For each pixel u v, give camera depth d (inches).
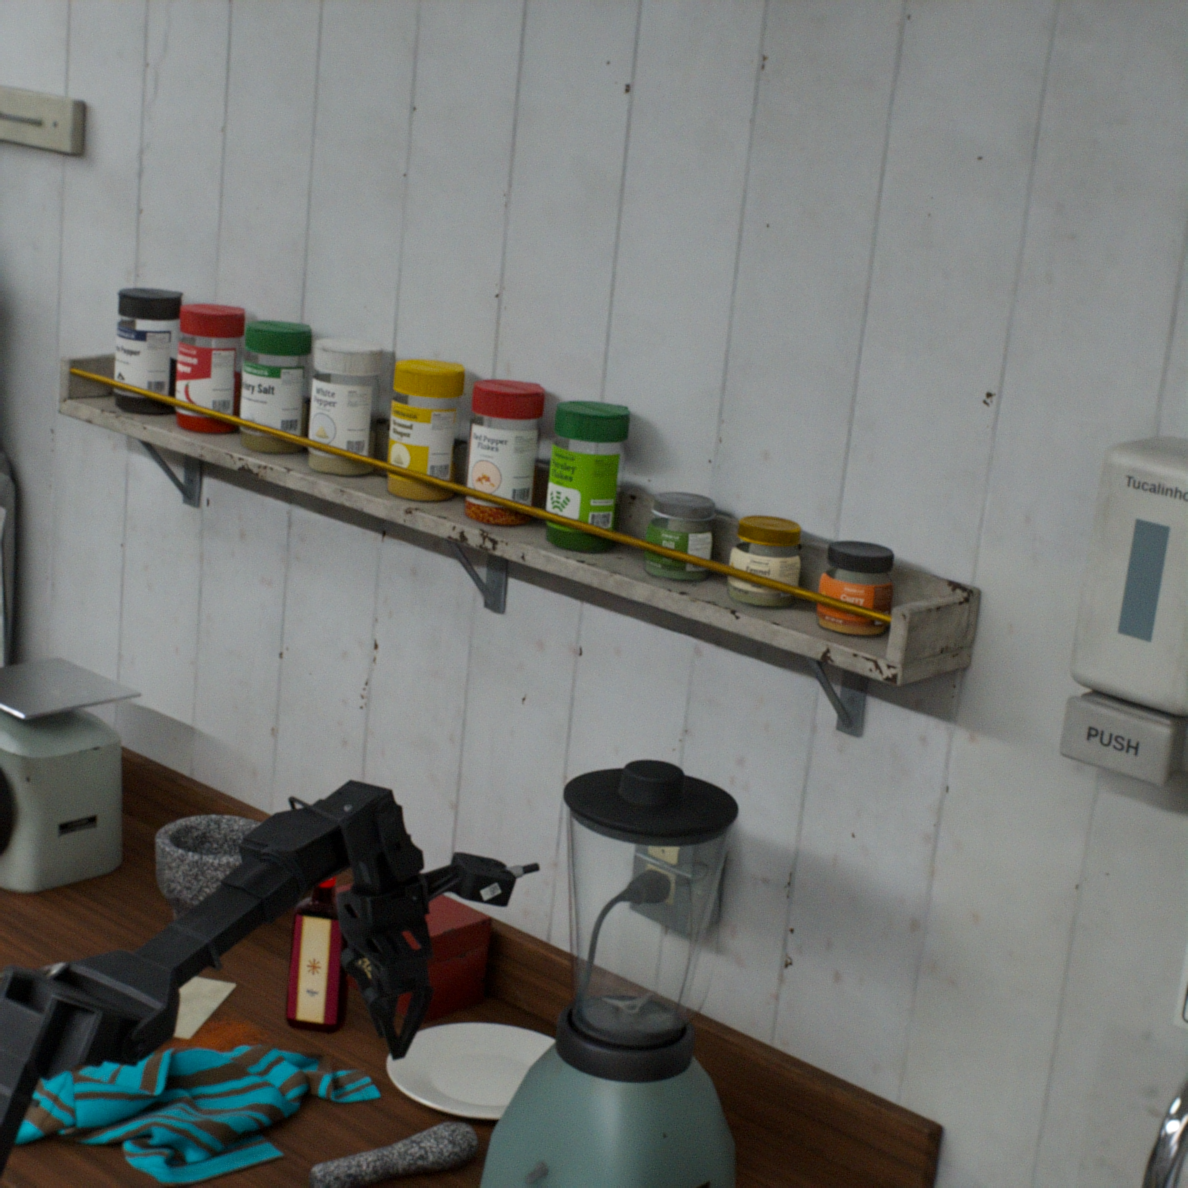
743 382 80.48
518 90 85.70
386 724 95.23
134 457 104.03
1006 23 71.73
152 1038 64.58
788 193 78.11
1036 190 71.83
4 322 109.27
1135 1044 73.64
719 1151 75.01
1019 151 72.04
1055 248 71.66
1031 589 73.90
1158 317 69.67
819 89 76.70
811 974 82.07
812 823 81.11
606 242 83.77
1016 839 75.57
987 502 74.60
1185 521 65.81
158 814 104.89
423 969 72.27
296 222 94.70
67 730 97.32
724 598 78.43
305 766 99.03
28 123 103.45
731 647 82.47
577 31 83.32
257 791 101.44
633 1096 72.71
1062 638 73.39
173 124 99.05
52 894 97.12
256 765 101.24
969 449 74.73
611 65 82.48
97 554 106.88
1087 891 74.05
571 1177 72.59
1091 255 70.87
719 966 84.91
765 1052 82.96
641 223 82.56
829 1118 81.19
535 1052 86.03
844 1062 81.62
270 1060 82.89
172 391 98.80
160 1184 75.53
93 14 101.65
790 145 77.79
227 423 95.95
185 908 94.03
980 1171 78.35
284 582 98.33
